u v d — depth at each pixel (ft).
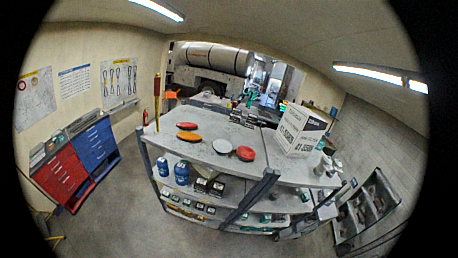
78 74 1.782
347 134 5.497
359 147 3.888
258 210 2.204
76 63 1.406
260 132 2.924
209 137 2.251
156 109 1.759
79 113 2.485
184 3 2.355
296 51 4.871
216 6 2.599
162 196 3.036
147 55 6.330
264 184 1.686
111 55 3.418
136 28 3.998
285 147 2.277
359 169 3.355
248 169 1.722
